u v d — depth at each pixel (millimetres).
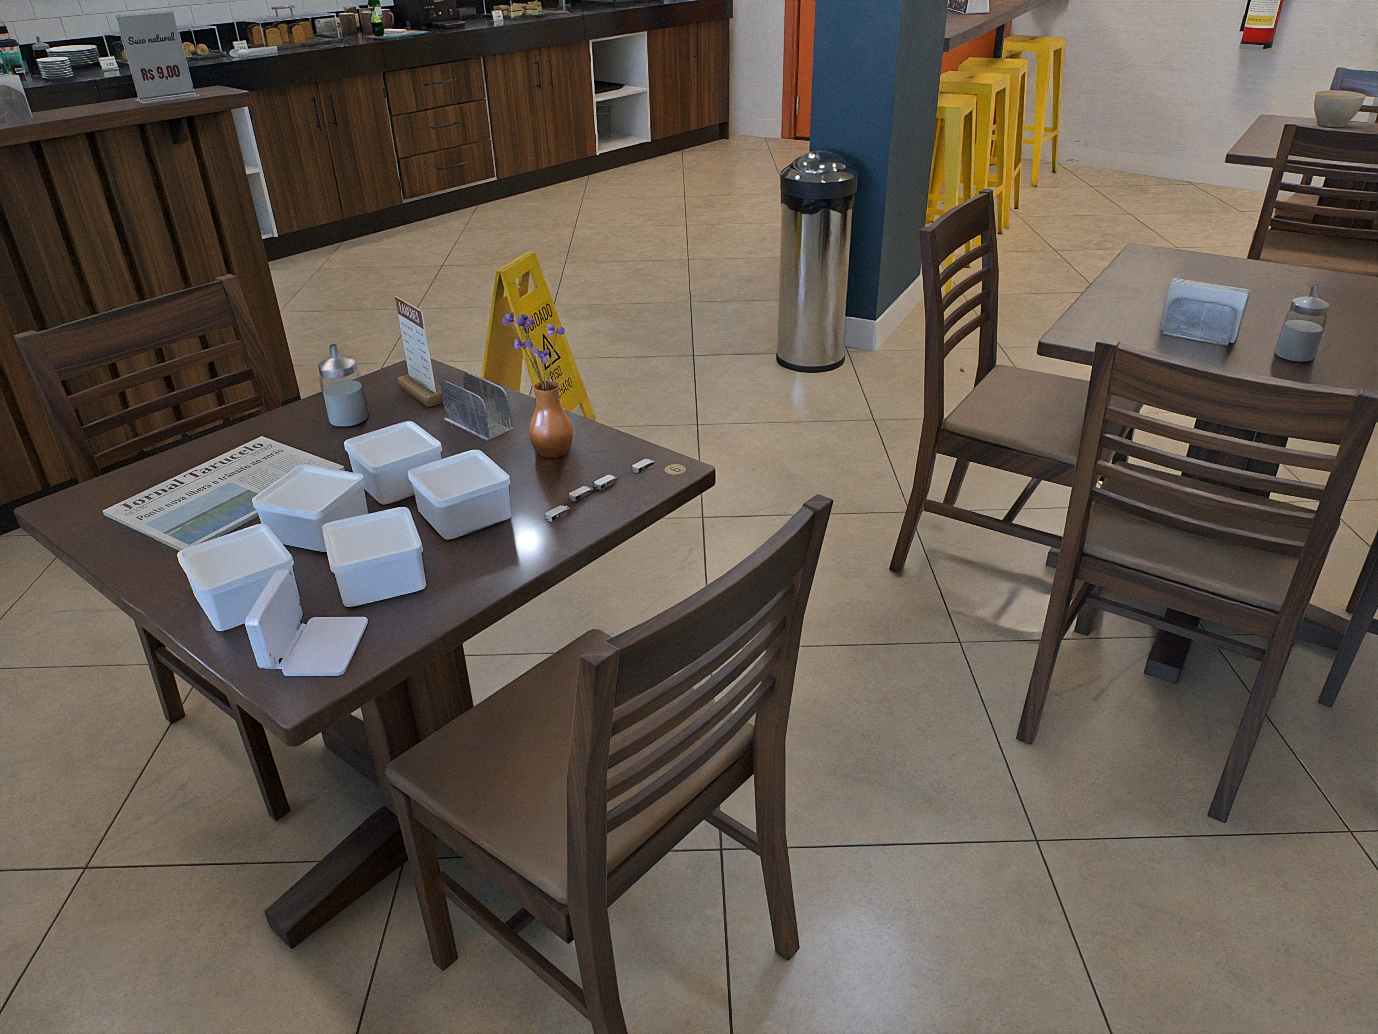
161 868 1918
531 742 1535
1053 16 6186
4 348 2755
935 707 2253
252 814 2027
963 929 1776
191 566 1316
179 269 3061
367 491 1590
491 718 1581
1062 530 2855
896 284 4064
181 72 2821
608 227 5476
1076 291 4499
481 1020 1649
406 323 1851
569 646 1727
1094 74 6187
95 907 1847
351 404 1779
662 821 1415
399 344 4116
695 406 3577
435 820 1468
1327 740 2146
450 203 5761
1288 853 1901
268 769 1952
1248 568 1885
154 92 2794
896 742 2164
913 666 2372
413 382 1903
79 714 2284
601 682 1028
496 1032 1631
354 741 2104
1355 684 2292
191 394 2037
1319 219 3685
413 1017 1656
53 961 1754
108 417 1923
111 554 1463
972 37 4173
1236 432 2231
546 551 1450
